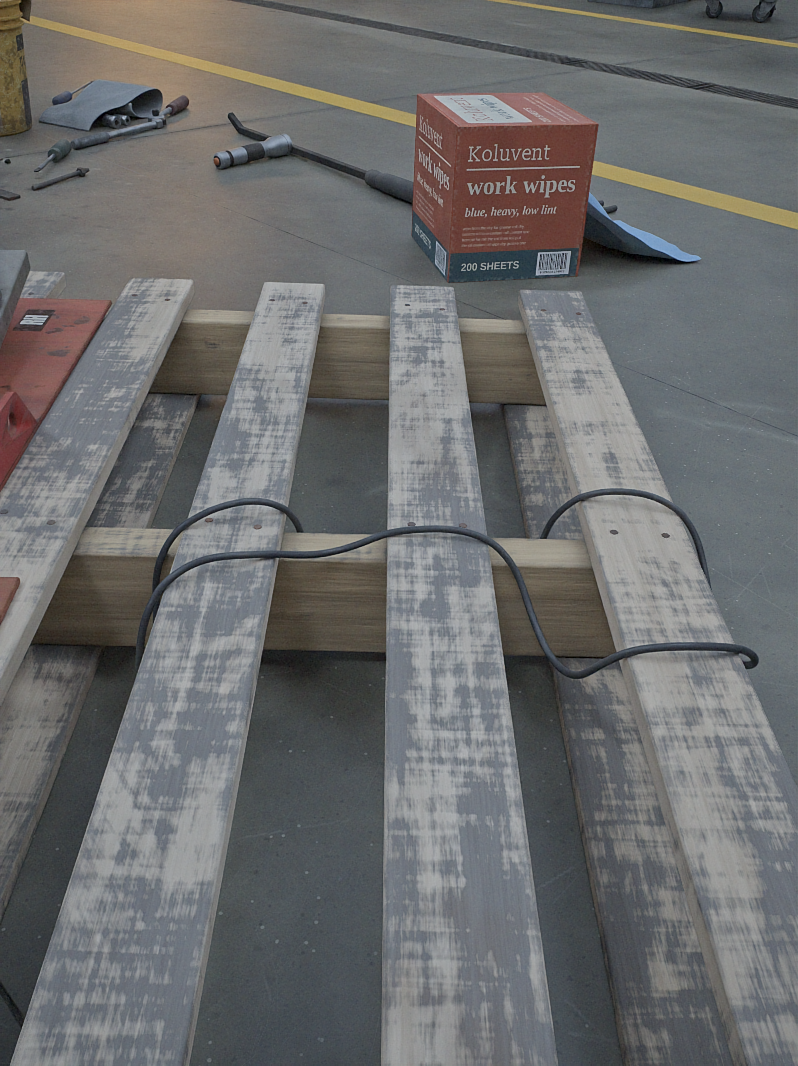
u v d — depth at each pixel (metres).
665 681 0.646
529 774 0.749
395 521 0.791
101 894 0.501
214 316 1.174
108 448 0.871
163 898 0.500
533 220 1.584
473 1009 0.457
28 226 1.772
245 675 0.637
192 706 0.612
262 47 3.471
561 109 1.603
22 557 0.734
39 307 1.113
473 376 1.199
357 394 1.212
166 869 0.514
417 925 0.492
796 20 4.632
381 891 0.660
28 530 0.763
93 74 2.959
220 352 1.182
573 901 0.659
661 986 0.594
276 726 0.781
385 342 1.175
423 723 0.607
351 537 0.804
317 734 0.776
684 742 0.602
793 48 3.891
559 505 1.034
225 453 0.870
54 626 0.814
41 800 0.698
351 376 1.199
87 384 0.972
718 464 1.149
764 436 1.210
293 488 1.074
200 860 0.520
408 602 0.705
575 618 0.812
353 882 0.665
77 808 0.708
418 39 3.748
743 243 1.834
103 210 1.865
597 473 0.864
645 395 1.293
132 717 0.603
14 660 0.651
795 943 0.491
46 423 0.904
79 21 3.827
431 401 0.967
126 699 0.800
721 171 2.266
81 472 0.836
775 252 1.797
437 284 1.603
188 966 0.470
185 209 1.888
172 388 1.208
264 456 0.868
